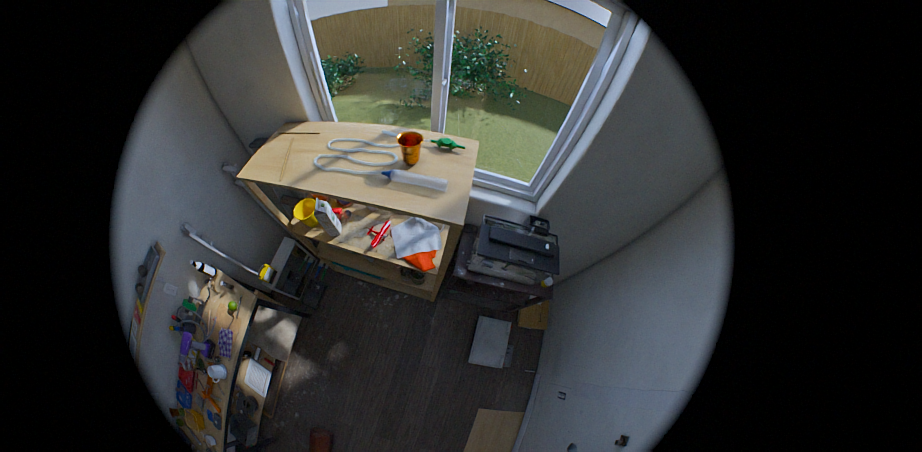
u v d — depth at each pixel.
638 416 0.361
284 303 1.713
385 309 1.731
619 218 0.758
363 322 1.674
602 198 0.715
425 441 1.200
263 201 0.843
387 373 1.483
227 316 0.871
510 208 1.016
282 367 1.423
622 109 0.374
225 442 0.512
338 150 0.696
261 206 1.426
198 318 0.833
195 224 0.844
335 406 1.318
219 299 0.917
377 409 1.332
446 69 0.600
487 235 0.915
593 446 0.486
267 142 0.761
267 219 1.553
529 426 1.128
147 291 0.419
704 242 0.323
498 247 0.888
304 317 1.666
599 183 0.660
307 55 0.574
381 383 1.441
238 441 0.757
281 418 1.188
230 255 1.202
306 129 0.781
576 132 0.602
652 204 0.583
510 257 0.862
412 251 1.034
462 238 1.206
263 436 1.046
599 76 0.396
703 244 0.328
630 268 0.818
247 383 1.076
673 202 0.497
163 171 0.519
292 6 0.348
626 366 0.606
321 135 0.749
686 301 0.377
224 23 0.273
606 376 0.711
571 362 1.076
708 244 0.298
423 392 1.413
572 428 0.721
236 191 1.145
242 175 0.666
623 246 0.910
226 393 0.654
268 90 0.655
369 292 1.796
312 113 0.812
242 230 1.290
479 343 1.524
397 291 1.805
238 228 1.245
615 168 0.564
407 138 0.610
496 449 1.129
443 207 0.578
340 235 1.096
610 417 0.519
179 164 0.620
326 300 1.750
